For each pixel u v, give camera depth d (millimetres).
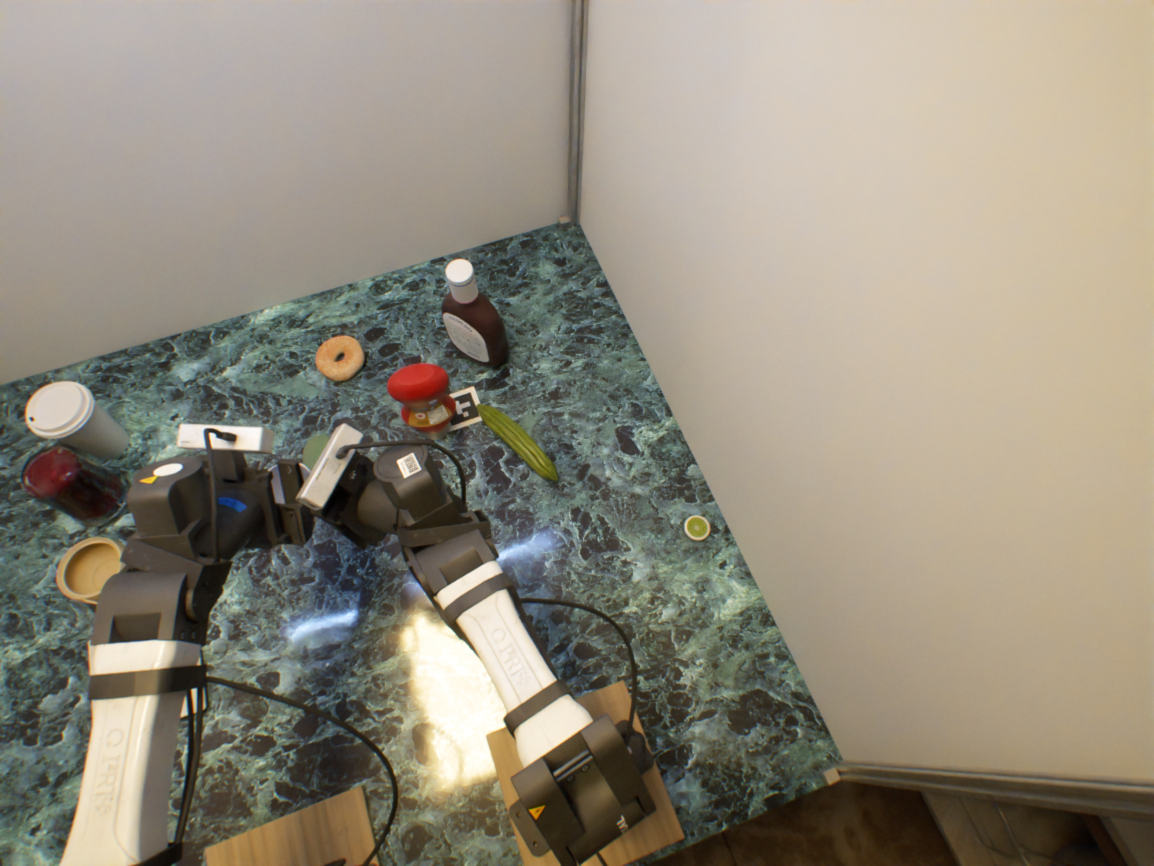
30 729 975
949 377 516
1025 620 523
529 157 1180
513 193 1241
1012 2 378
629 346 1236
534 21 965
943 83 437
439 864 905
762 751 960
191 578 588
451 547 673
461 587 644
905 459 600
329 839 908
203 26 821
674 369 1097
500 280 1298
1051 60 368
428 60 959
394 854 910
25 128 850
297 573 1066
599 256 1295
